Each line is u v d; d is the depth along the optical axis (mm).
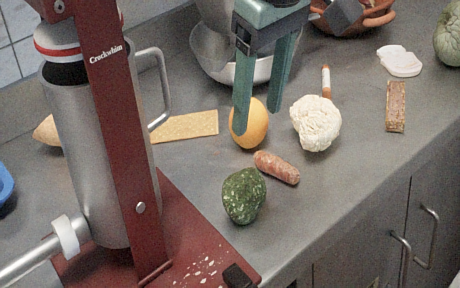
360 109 818
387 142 745
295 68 947
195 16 1055
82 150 520
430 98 815
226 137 810
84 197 559
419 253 925
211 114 857
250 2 457
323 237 633
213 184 727
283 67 547
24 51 872
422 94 827
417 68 870
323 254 701
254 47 473
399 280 915
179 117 865
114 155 507
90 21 442
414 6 1078
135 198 544
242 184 636
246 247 628
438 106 796
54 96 497
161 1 1012
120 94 487
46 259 567
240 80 514
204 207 693
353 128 782
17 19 846
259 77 864
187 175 751
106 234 578
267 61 842
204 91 929
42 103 905
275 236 635
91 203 558
